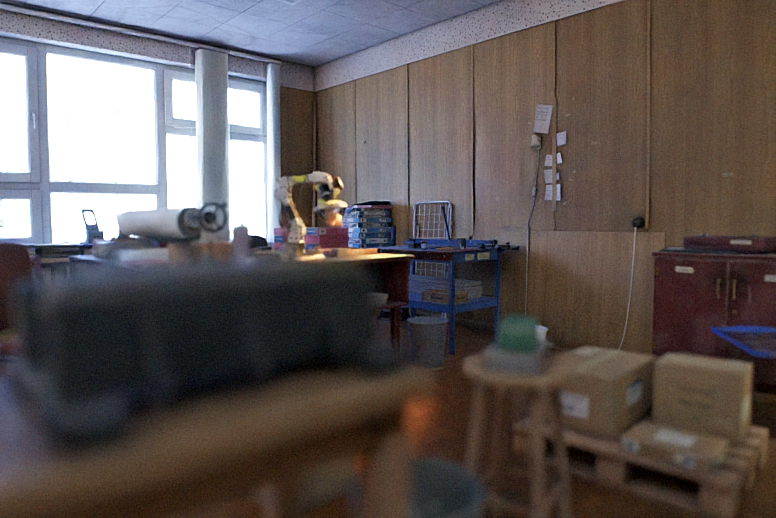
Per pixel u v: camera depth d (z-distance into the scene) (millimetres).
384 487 909
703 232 3513
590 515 1774
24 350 808
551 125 4285
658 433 1955
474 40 4774
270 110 6030
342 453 864
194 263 817
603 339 3994
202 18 4874
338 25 5115
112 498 627
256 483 759
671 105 3618
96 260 2876
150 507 658
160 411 738
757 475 2014
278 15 4839
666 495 1848
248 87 6063
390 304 3323
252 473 754
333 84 6267
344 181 6221
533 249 4443
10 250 2532
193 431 667
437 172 5185
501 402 1654
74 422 588
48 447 615
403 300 3406
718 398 1968
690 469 1777
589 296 4081
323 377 900
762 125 3234
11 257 2535
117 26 4993
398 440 927
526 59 4418
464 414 2741
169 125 5494
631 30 3784
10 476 540
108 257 993
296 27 5156
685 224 3592
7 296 2471
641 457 1879
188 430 670
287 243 2387
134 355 683
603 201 4005
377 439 909
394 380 880
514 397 2994
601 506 1830
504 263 4648
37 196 4709
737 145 3341
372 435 906
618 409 2062
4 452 599
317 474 1845
